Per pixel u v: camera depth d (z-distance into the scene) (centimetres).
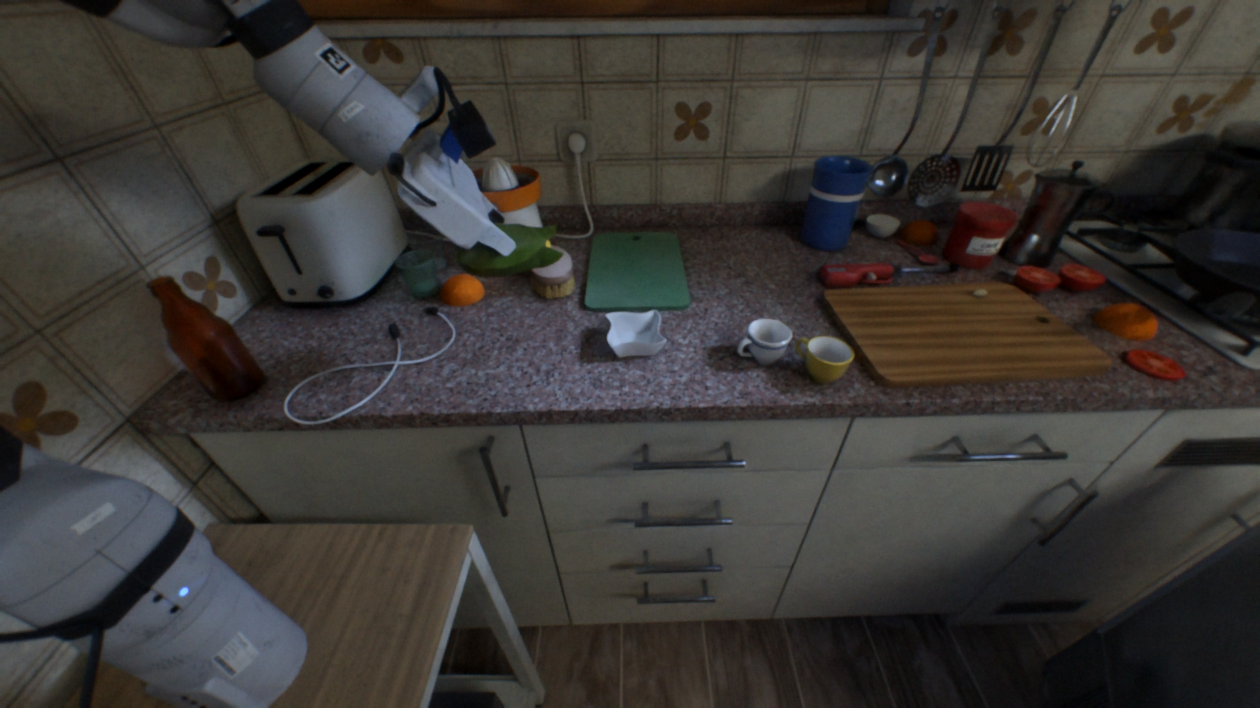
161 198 68.4
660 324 79.4
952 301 81.4
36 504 30.6
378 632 54.3
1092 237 101.3
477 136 41.6
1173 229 96.5
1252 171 86.7
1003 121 98.9
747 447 73.5
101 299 60.4
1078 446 75.5
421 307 84.0
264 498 78.7
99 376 60.0
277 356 73.5
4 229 51.2
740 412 65.3
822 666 117.0
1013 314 78.2
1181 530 93.6
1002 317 77.5
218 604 41.7
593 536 89.2
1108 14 82.2
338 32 85.1
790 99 95.1
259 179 86.5
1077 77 94.0
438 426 65.5
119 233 62.7
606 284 88.0
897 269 89.2
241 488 76.8
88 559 32.0
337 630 54.5
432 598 57.2
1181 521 91.4
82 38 58.9
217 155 77.8
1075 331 74.4
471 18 92.9
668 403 64.9
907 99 95.7
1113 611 118.8
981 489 82.6
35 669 53.0
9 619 50.9
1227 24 88.9
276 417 63.5
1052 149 102.8
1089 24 88.4
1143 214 104.9
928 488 81.9
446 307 83.9
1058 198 85.4
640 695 112.6
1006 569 102.4
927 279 90.2
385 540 63.1
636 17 91.9
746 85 93.3
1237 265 82.9
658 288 86.7
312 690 49.9
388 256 91.8
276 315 82.3
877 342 72.6
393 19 96.4
